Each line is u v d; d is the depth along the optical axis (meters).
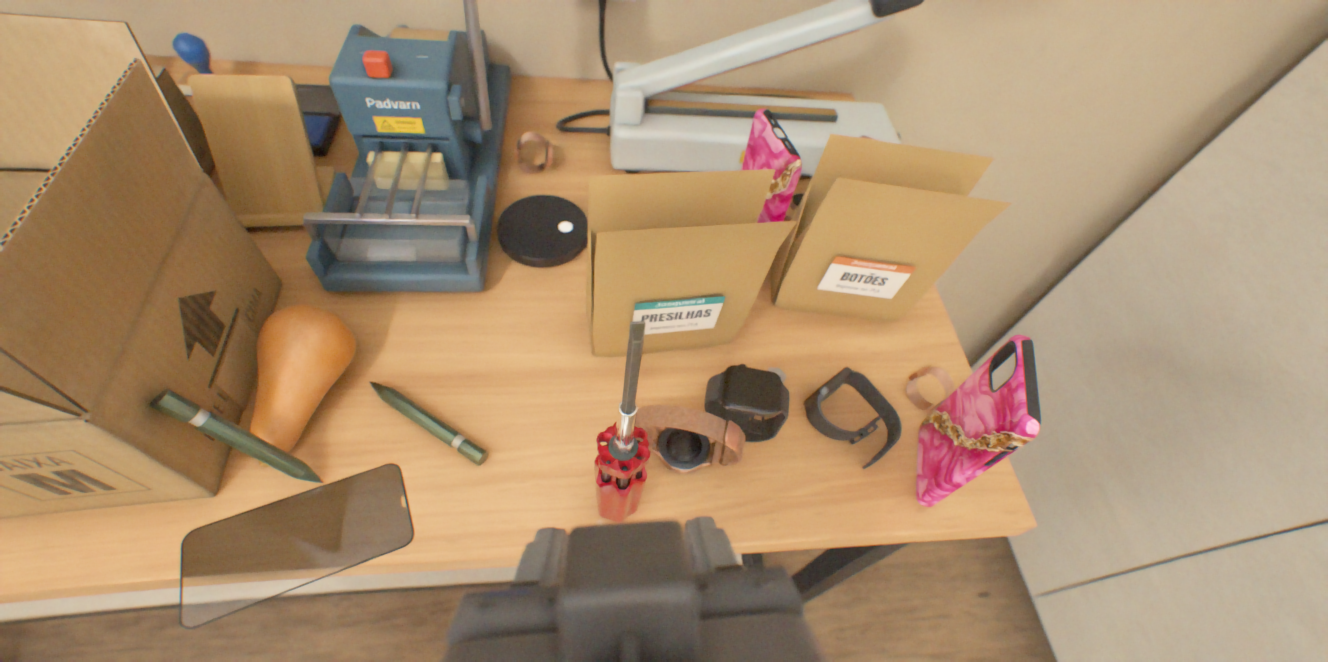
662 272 0.420
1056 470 1.160
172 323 0.384
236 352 0.453
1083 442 1.097
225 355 0.439
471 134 0.564
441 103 0.504
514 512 0.441
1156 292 0.956
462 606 0.162
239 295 0.462
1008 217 1.072
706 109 0.645
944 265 0.499
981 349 1.482
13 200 0.425
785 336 0.564
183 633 1.096
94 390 0.321
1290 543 0.785
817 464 0.491
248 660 1.083
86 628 1.088
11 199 0.424
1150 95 0.871
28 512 0.398
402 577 1.055
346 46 0.504
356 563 0.408
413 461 0.454
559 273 0.577
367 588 1.045
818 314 0.584
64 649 1.068
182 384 0.391
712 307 0.466
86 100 0.383
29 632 1.078
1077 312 1.110
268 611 1.129
